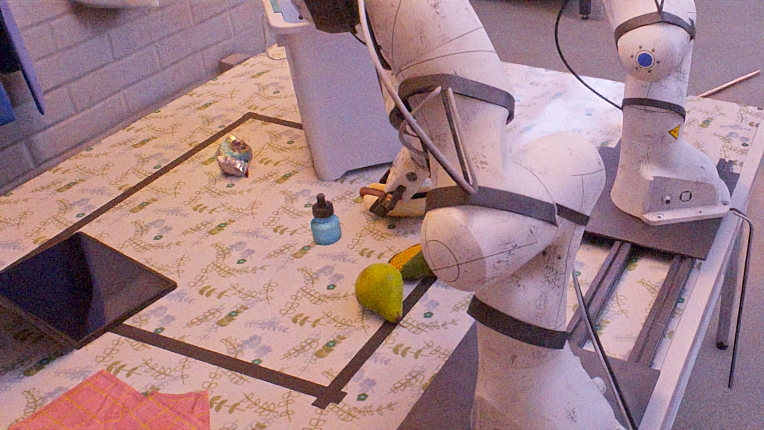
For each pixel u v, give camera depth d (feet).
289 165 5.593
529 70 6.987
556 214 2.985
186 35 7.331
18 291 4.392
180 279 4.547
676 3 4.532
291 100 6.415
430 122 2.891
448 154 2.860
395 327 4.257
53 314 4.246
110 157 5.630
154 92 7.125
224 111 6.235
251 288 4.496
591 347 4.166
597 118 6.274
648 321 4.194
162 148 5.748
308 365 4.016
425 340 4.182
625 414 3.413
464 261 2.738
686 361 4.191
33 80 5.620
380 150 5.487
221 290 4.476
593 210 5.002
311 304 4.395
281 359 4.046
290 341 4.154
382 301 4.236
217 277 4.569
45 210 5.079
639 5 4.305
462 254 2.732
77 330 4.150
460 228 2.734
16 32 5.466
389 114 4.283
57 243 4.752
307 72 5.015
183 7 7.240
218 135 5.920
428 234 2.794
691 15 4.618
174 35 7.207
